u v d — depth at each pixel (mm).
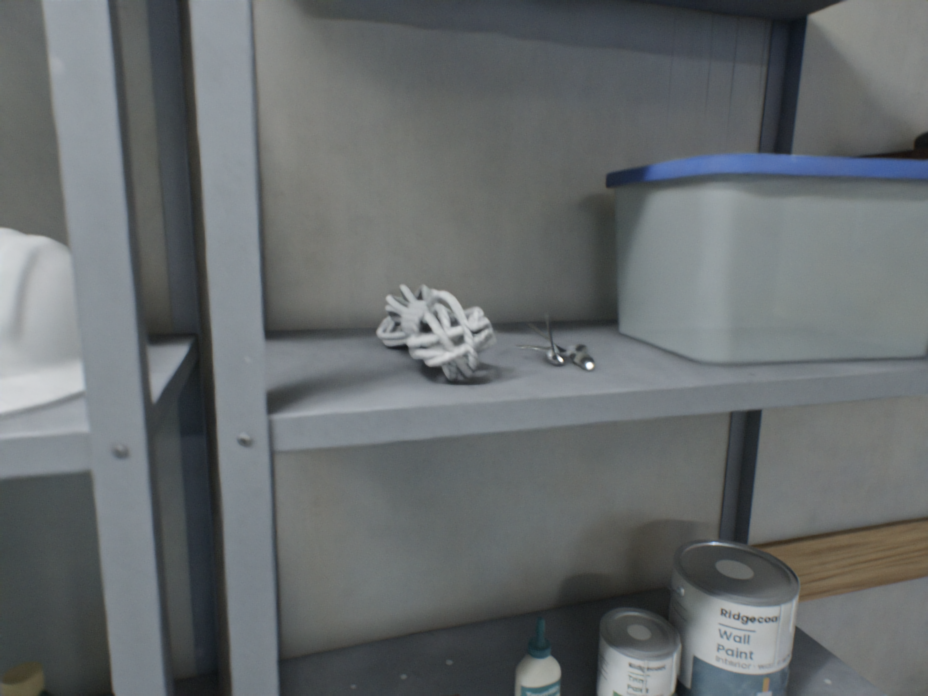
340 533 963
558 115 945
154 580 475
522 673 800
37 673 620
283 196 847
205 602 914
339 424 500
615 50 954
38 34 733
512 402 544
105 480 451
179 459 869
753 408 629
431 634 1028
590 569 1123
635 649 818
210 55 421
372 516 974
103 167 415
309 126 841
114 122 412
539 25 911
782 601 813
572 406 564
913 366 702
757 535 1232
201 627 919
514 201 949
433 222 917
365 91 854
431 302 620
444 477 1000
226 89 428
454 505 1014
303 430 492
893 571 1346
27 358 510
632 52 963
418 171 896
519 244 965
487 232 945
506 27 897
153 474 478
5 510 815
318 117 842
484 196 933
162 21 764
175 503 879
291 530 938
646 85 981
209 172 434
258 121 820
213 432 877
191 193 799
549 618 1075
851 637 1372
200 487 881
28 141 749
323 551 960
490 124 916
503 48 901
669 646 826
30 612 848
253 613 504
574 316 1018
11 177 750
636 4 951
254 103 812
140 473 457
